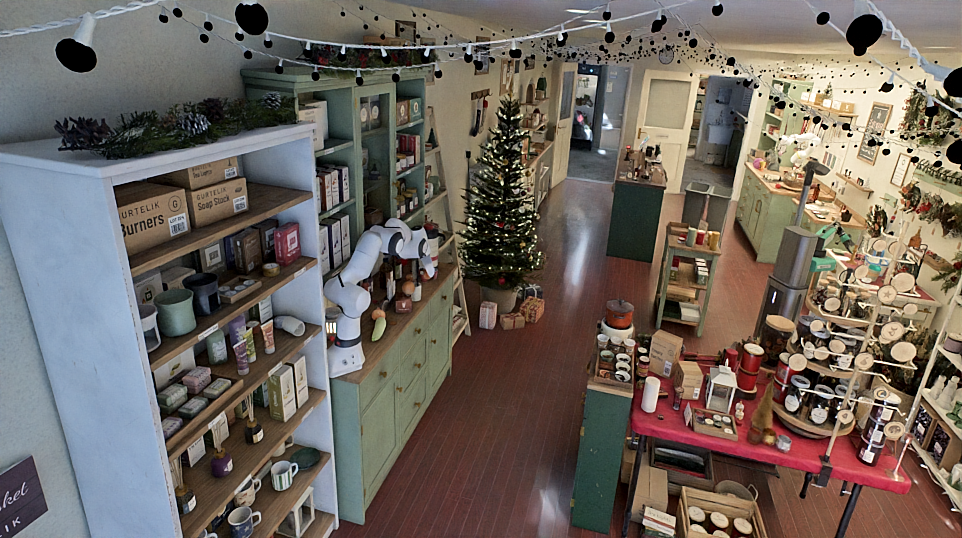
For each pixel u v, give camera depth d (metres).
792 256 4.063
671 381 2.793
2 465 1.449
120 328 1.373
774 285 4.217
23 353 1.450
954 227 3.913
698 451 3.198
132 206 1.386
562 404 3.769
